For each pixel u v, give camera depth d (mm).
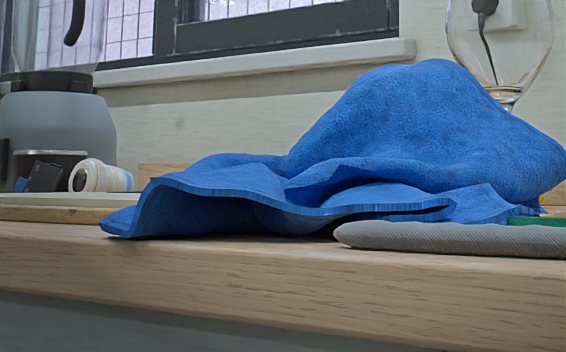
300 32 1606
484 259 383
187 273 465
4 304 612
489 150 600
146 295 482
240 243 475
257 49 1697
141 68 1652
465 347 363
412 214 505
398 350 417
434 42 1302
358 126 636
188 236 532
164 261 477
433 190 567
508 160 601
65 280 526
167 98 1639
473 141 607
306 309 415
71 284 522
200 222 524
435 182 565
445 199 510
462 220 509
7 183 1219
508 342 352
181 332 505
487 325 358
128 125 1695
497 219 501
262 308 431
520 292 352
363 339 430
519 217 499
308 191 567
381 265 393
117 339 537
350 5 1545
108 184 1052
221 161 620
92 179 1038
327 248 442
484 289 361
